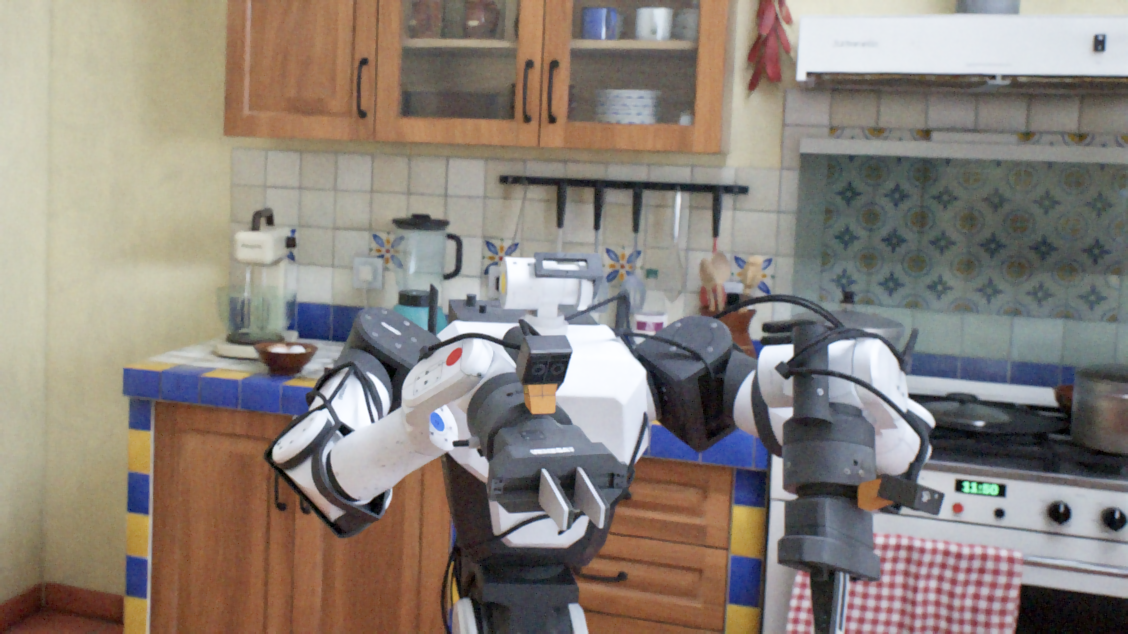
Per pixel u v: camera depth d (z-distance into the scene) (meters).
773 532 2.719
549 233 3.475
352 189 3.666
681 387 1.728
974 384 3.071
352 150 3.669
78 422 4.041
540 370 1.216
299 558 3.160
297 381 3.139
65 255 4.022
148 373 3.238
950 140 3.096
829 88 3.196
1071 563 2.474
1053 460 2.549
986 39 2.668
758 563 2.775
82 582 4.070
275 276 3.599
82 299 4.010
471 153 3.547
